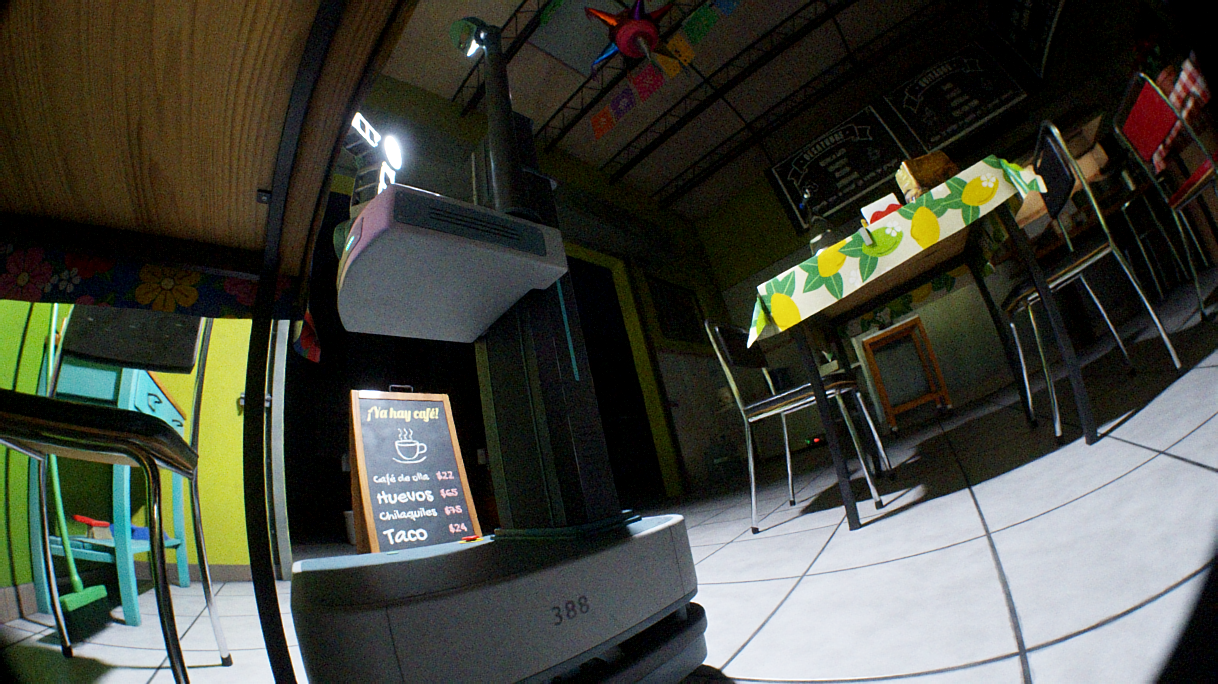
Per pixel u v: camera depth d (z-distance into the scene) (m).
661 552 0.439
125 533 0.505
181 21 0.169
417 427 1.790
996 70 2.133
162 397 0.928
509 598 0.304
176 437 0.368
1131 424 0.306
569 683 0.315
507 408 0.660
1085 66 1.740
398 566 0.426
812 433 4.482
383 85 3.159
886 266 0.829
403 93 3.307
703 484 3.988
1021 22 1.495
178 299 0.421
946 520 0.585
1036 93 1.828
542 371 0.601
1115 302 1.214
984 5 2.473
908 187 0.858
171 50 0.187
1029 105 2.661
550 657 0.297
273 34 0.235
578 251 4.303
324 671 0.194
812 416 4.516
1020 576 0.259
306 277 0.509
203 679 0.322
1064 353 0.484
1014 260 1.946
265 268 0.476
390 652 0.221
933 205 0.732
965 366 2.240
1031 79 1.836
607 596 0.366
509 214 0.581
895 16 3.042
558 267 0.588
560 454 0.554
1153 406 0.266
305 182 0.417
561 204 3.575
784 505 1.541
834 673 0.309
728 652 0.466
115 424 0.251
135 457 0.268
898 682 0.234
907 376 2.609
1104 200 1.203
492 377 0.709
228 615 0.714
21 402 0.144
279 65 0.267
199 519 0.486
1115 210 1.039
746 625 0.542
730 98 4.402
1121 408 0.394
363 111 2.393
